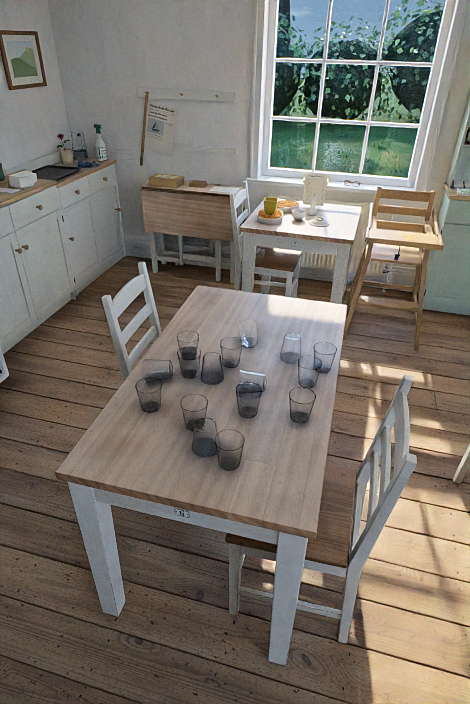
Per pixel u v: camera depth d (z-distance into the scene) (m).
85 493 1.293
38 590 1.742
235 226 3.083
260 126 3.532
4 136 3.260
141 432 1.377
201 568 1.825
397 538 1.952
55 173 3.478
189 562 1.845
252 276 3.099
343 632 1.568
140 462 1.280
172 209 3.714
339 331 1.879
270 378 1.609
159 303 3.643
